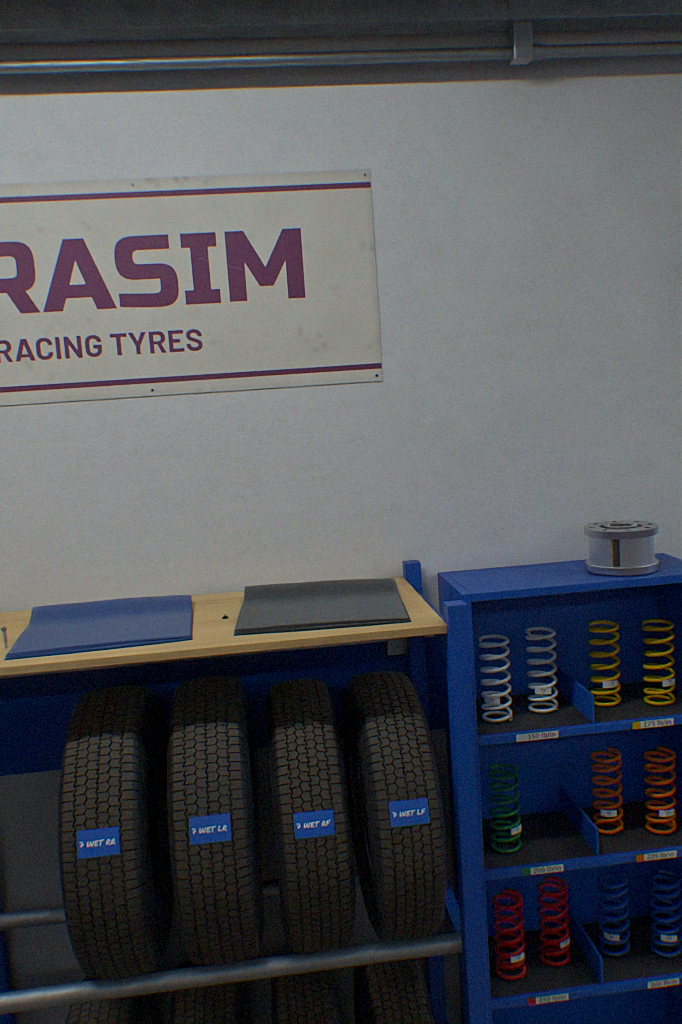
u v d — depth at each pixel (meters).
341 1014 2.381
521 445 2.248
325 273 2.140
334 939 1.775
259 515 2.196
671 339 2.258
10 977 2.268
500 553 2.276
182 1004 1.936
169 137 2.067
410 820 1.714
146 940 1.696
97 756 1.724
